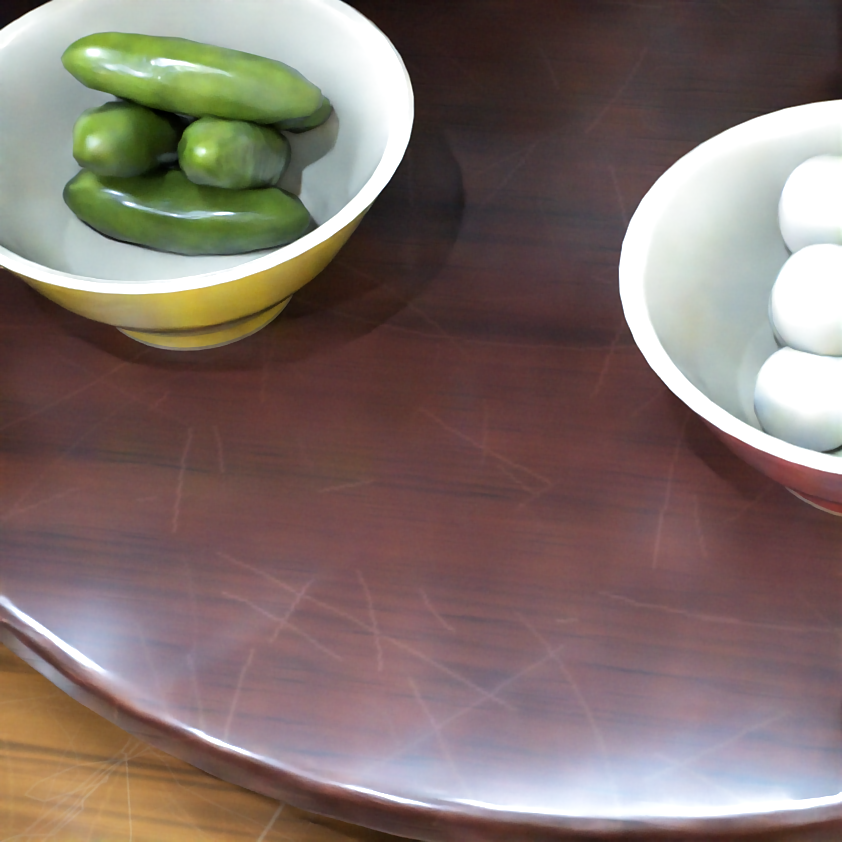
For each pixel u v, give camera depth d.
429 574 0.438
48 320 0.491
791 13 0.545
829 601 0.428
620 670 0.420
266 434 0.465
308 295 0.491
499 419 0.464
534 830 0.402
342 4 0.484
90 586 0.441
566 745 0.410
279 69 0.466
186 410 0.471
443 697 0.418
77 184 0.480
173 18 0.497
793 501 0.444
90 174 0.480
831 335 0.419
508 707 0.416
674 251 0.440
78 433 0.468
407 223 0.504
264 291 0.446
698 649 0.422
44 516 0.454
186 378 0.477
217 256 0.480
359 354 0.478
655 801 0.401
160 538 0.448
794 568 0.433
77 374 0.480
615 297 0.485
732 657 0.420
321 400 0.470
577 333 0.478
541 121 0.524
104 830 0.451
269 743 0.414
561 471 0.453
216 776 0.424
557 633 0.427
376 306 0.488
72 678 0.431
